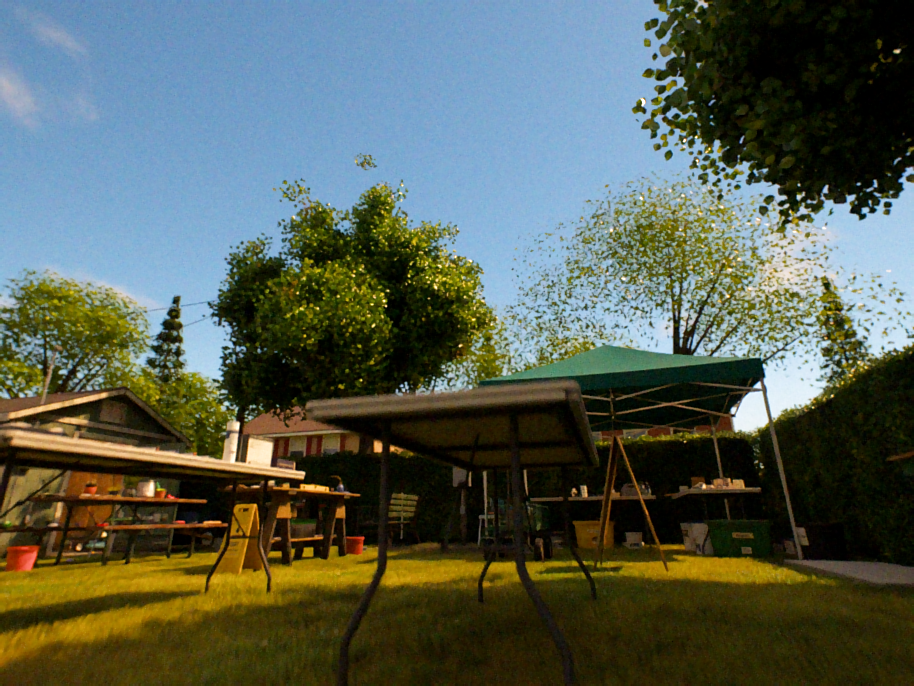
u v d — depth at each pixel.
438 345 10.514
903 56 4.374
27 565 5.293
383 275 11.380
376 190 12.706
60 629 2.107
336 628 2.166
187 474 3.171
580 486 8.427
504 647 1.779
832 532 5.062
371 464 10.068
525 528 4.989
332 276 10.049
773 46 3.894
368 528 9.727
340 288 9.734
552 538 7.849
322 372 9.550
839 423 5.433
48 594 3.232
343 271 10.317
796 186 4.591
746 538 5.332
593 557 5.402
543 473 9.114
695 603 2.395
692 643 1.766
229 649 1.737
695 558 5.171
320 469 10.293
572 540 8.568
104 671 1.591
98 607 2.652
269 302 9.606
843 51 3.517
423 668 1.449
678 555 5.703
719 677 1.359
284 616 2.444
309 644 1.765
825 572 3.964
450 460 2.521
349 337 9.221
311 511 6.256
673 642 1.766
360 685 1.382
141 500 6.210
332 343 9.573
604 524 4.437
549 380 6.156
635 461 8.809
